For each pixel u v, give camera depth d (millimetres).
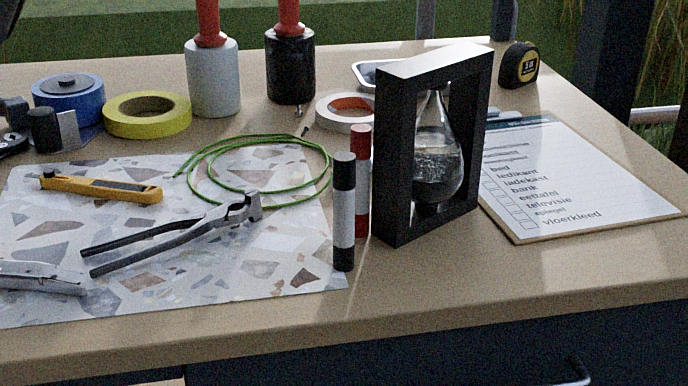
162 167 938
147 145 996
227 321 674
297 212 842
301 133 1033
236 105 1083
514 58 1163
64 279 701
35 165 940
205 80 1042
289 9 1068
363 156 748
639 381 820
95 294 706
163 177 914
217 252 770
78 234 798
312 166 945
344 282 726
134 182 902
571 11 5177
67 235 797
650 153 985
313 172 931
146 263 752
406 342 718
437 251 776
